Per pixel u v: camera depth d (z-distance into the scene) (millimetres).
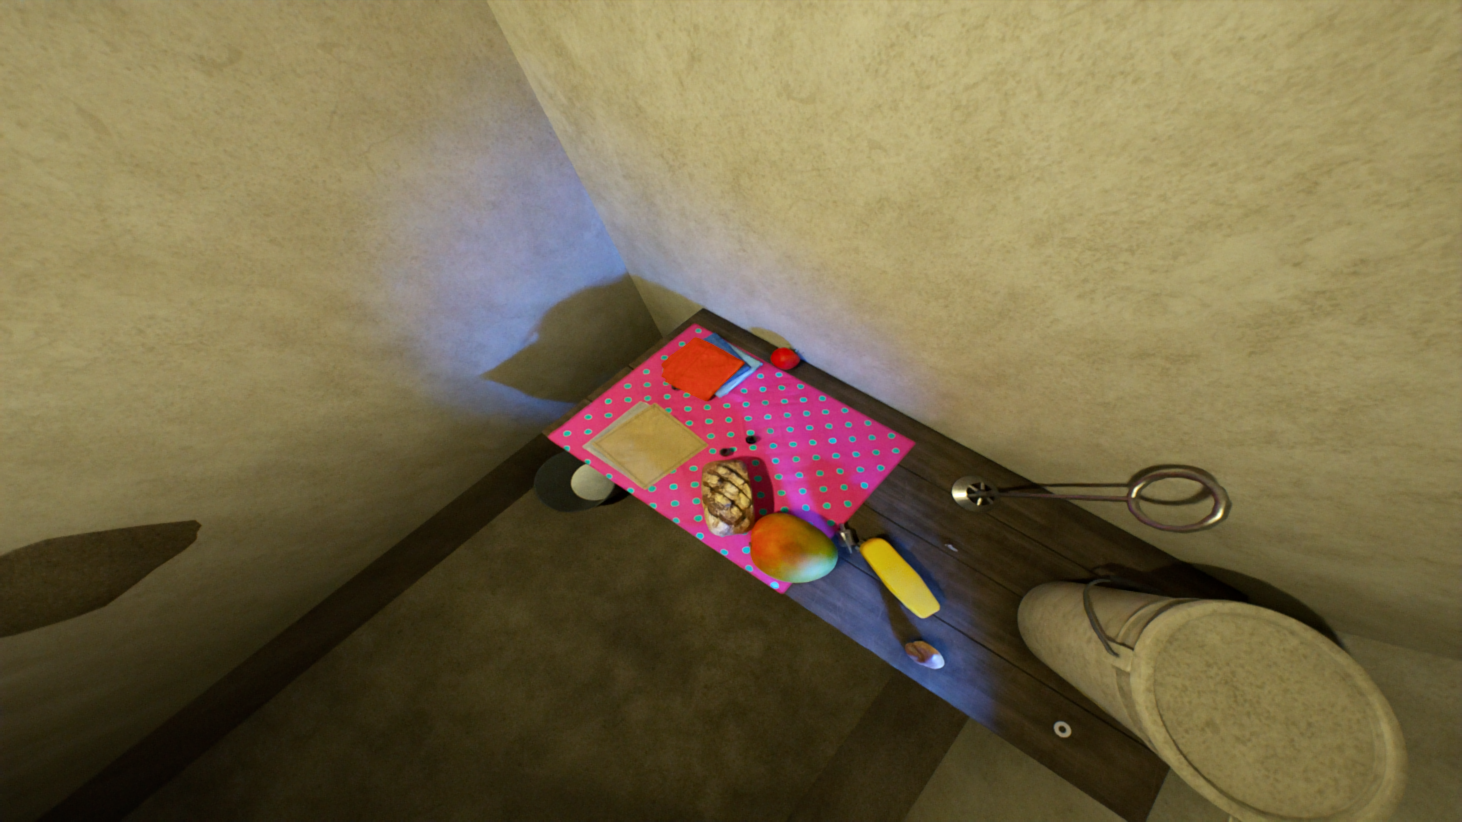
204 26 291
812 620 1283
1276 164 196
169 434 471
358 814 1083
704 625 1272
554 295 771
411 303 569
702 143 401
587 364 1061
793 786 1121
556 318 827
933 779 861
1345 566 435
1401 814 427
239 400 499
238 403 501
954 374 525
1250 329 271
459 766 1126
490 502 1268
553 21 367
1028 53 209
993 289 362
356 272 487
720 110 352
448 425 832
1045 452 576
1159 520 570
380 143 413
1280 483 380
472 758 1134
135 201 327
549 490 1262
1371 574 424
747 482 598
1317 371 271
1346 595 482
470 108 447
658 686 1207
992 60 220
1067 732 549
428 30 377
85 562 509
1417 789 431
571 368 1017
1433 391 244
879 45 243
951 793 808
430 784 1110
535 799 1101
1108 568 634
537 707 1182
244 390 495
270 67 326
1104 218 260
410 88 398
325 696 1185
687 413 725
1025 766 743
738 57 299
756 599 1304
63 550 480
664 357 769
